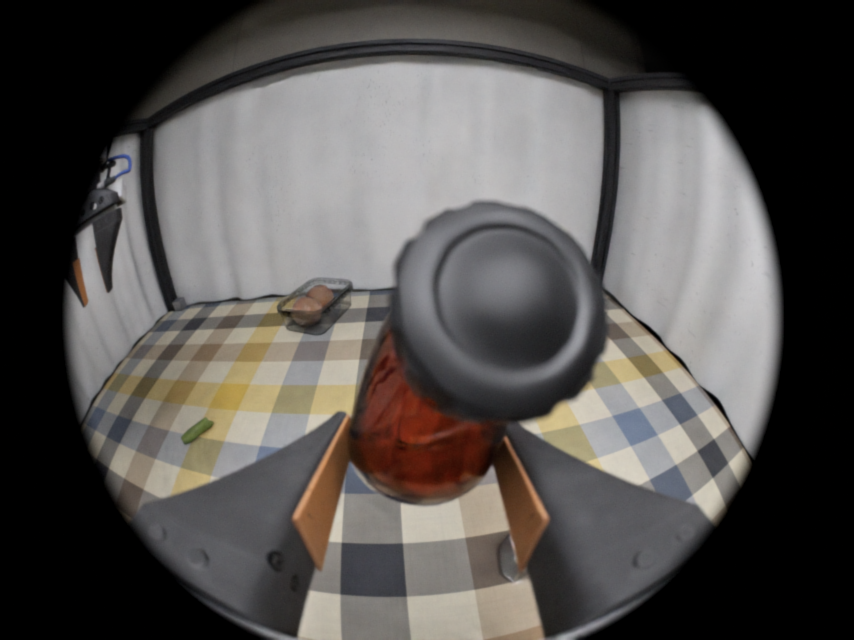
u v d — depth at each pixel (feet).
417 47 1.628
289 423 1.420
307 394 1.622
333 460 0.230
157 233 2.157
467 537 0.917
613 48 1.887
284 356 1.933
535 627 0.511
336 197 2.435
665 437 1.175
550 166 2.356
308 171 2.266
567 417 1.433
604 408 1.454
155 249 2.166
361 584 0.728
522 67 1.873
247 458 1.184
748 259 0.942
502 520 0.971
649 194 1.922
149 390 1.469
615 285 2.718
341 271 2.795
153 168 1.858
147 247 2.121
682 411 1.303
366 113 2.048
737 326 1.117
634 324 2.244
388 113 2.055
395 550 0.871
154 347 1.942
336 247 2.672
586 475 0.173
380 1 1.664
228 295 2.769
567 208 2.590
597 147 2.281
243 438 1.290
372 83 1.902
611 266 2.747
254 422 1.397
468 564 0.810
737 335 1.123
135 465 0.907
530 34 1.946
